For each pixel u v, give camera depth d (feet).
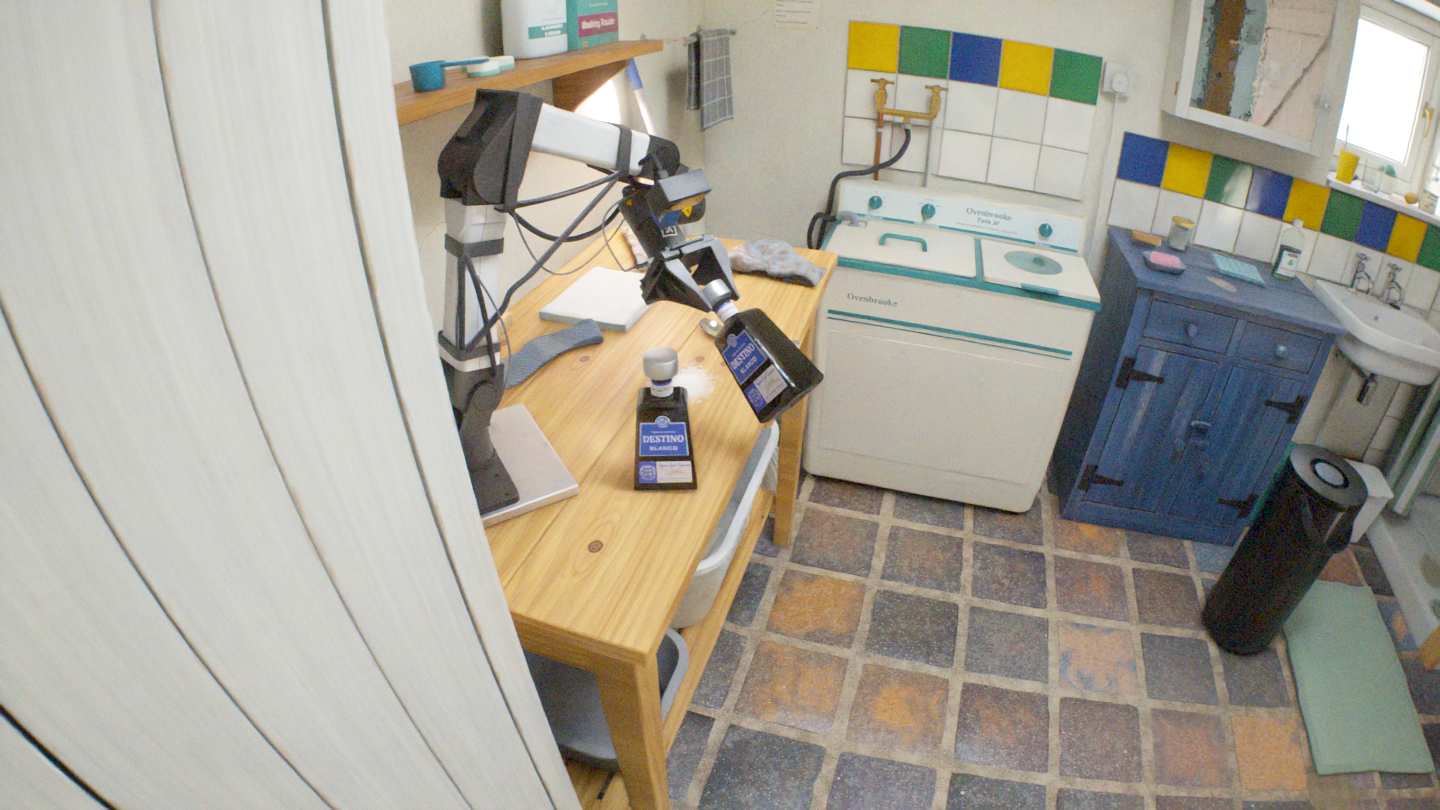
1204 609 5.226
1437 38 4.068
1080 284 5.354
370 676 1.344
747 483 5.909
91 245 0.637
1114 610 5.497
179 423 0.831
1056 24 5.345
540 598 2.309
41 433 0.600
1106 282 6.189
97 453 0.691
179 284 0.795
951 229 6.344
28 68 0.476
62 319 0.613
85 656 0.665
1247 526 6.257
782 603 5.788
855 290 5.846
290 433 1.067
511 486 2.679
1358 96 4.956
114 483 0.722
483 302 2.418
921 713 4.798
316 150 0.998
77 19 0.518
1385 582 5.228
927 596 5.813
